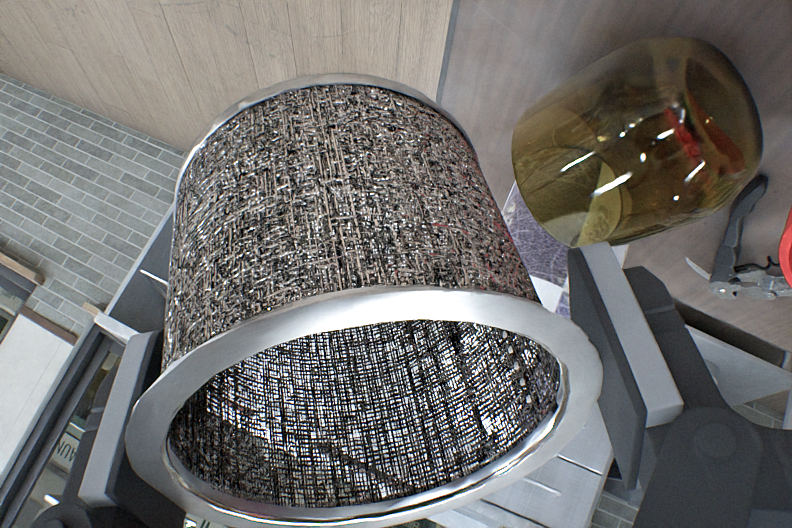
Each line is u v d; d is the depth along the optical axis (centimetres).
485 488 12.1
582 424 10.7
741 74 23.9
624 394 8.2
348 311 7.2
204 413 11.8
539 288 29.7
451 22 29.5
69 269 238.4
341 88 11.3
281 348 14.9
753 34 22.0
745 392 192.2
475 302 7.5
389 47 143.8
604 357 9.1
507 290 8.7
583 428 161.2
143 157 258.4
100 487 8.8
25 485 215.6
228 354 7.5
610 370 8.8
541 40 27.8
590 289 9.5
